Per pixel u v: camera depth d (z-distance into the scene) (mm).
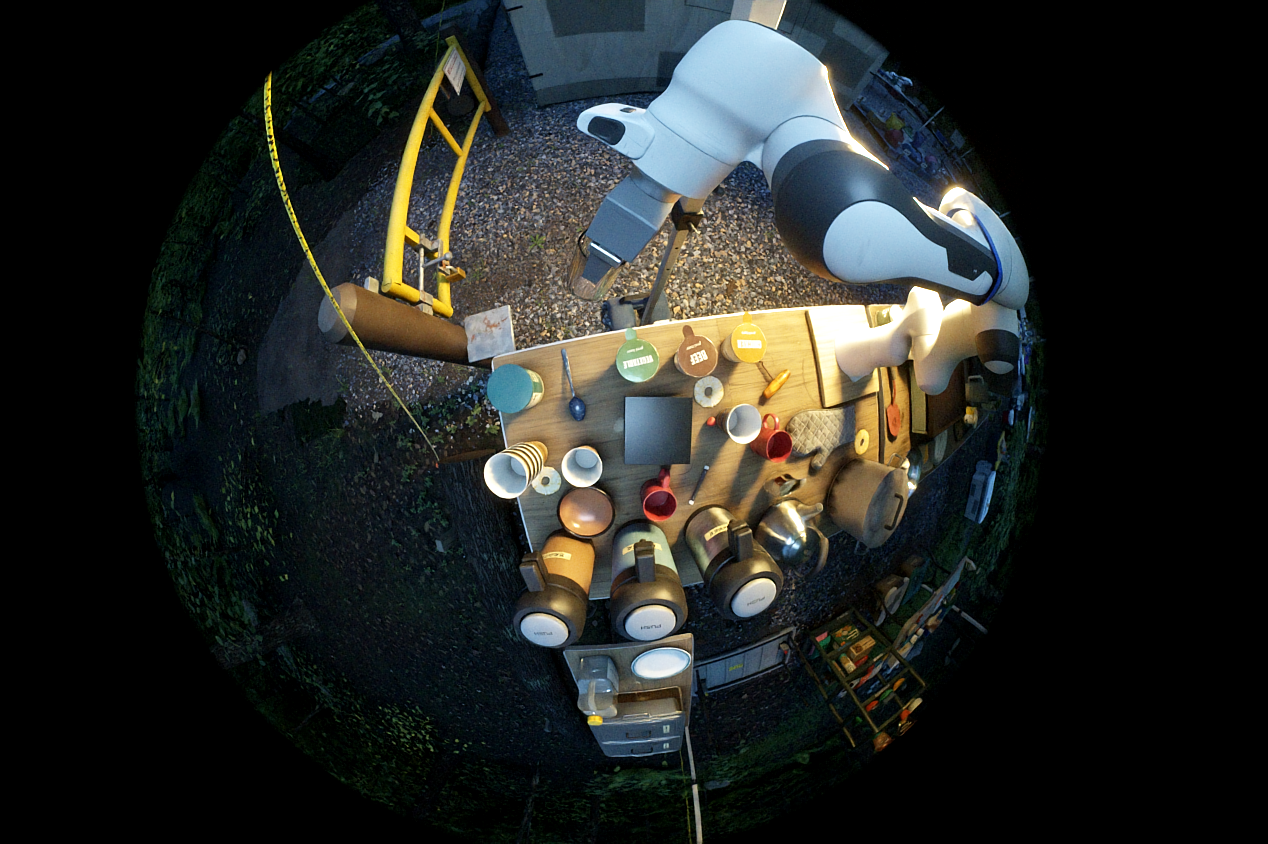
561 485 742
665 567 497
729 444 703
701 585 1452
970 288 54
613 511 669
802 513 584
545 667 1308
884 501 452
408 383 1566
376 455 1609
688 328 600
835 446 648
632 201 198
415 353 591
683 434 612
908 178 1068
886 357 451
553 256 1469
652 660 735
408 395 1572
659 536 644
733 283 1386
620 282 1442
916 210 53
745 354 593
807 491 683
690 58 80
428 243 639
